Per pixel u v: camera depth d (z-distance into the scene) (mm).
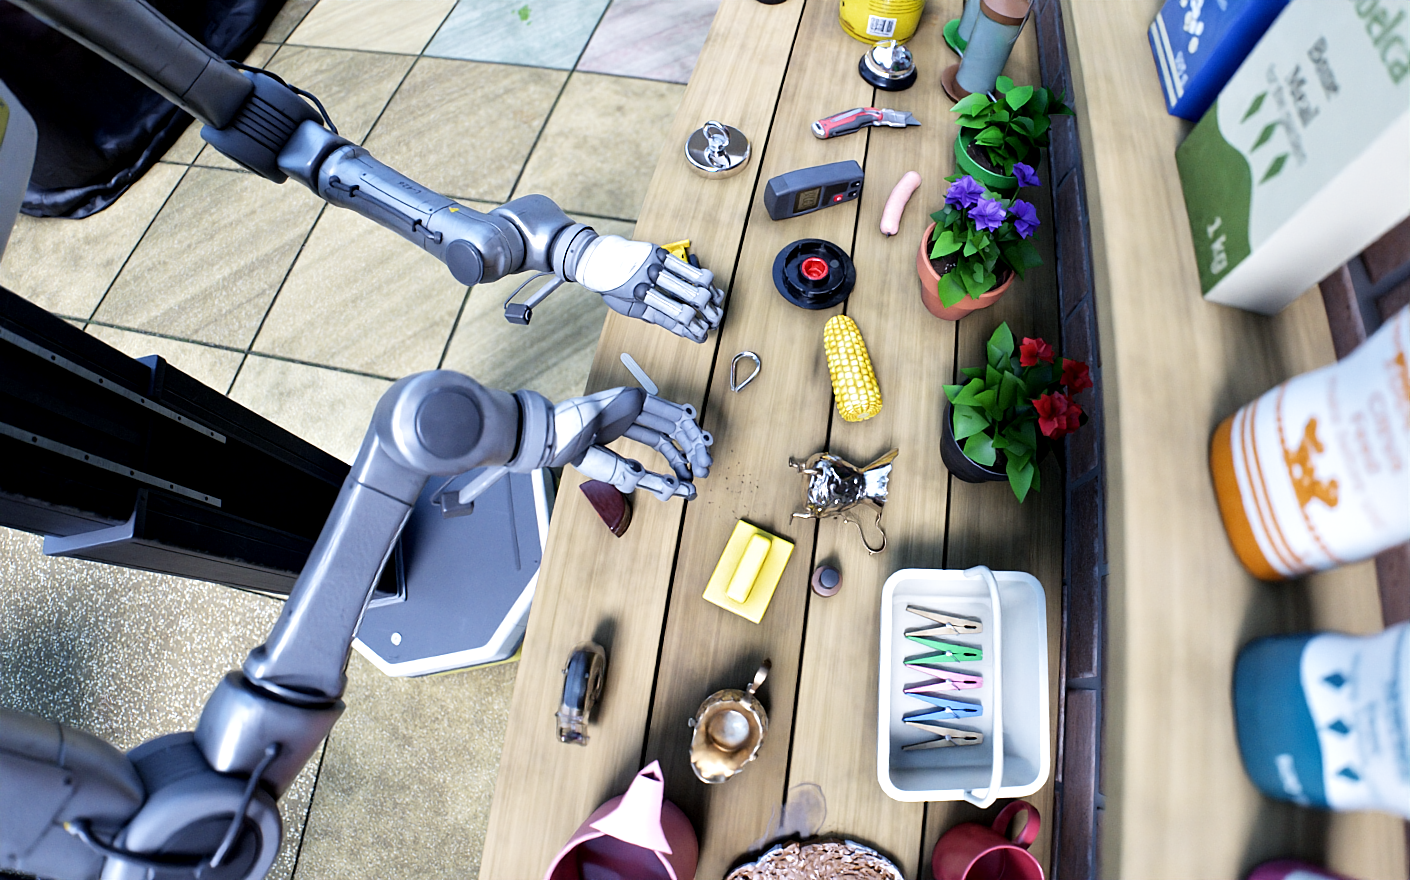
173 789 292
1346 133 258
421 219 597
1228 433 308
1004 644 659
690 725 589
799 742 600
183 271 1537
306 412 1458
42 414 461
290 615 375
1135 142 414
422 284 1663
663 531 665
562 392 1614
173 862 275
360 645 1067
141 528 549
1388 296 336
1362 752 197
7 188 316
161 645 1163
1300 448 256
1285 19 305
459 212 617
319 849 1080
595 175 1905
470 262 594
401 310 1620
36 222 1498
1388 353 214
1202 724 265
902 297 831
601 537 650
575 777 549
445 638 1107
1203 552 300
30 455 442
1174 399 334
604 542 649
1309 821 251
